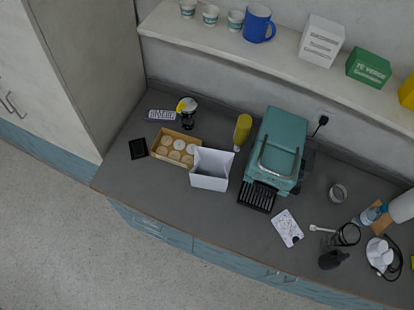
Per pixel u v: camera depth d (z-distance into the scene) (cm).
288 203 107.6
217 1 82.5
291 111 113.3
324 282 93.0
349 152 118.2
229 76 111.1
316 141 115.8
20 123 128.4
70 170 167.9
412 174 108.9
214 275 175.8
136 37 104.8
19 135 153.7
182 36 74.3
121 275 171.3
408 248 99.8
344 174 115.6
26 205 187.7
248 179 89.4
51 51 63.1
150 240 184.3
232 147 118.4
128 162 111.9
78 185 199.3
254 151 84.8
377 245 93.1
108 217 189.6
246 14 68.4
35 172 201.5
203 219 102.7
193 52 107.1
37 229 180.0
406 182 109.2
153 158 113.5
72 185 198.9
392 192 112.7
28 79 78.3
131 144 115.0
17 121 128.0
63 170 179.4
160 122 122.3
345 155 114.6
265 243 99.5
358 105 66.9
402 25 60.8
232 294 170.3
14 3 47.5
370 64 64.9
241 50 72.8
